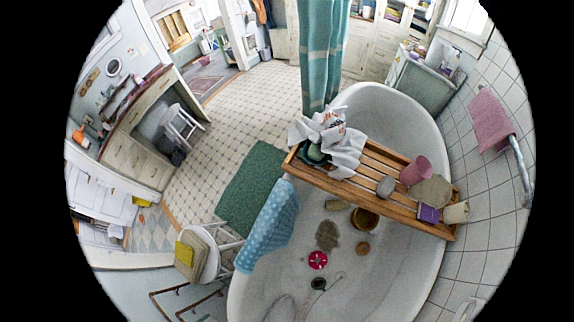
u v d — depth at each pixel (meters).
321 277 0.540
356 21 0.933
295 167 0.422
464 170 0.307
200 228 0.465
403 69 0.562
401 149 0.785
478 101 0.196
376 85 0.657
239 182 1.018
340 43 0.460
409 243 0.425
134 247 0.609
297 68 1.829
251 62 1.912
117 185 0.433
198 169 1.097
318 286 0.532
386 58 1.144
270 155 1.118
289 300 0.461
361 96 0.697
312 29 0.324
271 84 1.636
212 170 1.086
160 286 0.205
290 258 0.618
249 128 1.282
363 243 0.615
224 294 0.458
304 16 0.322
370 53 1.201
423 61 0.479
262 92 1.559
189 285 0.351
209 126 1.353
